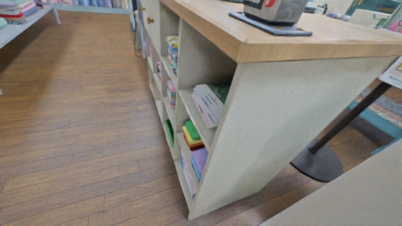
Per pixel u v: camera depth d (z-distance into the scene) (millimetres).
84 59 1904
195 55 518
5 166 872
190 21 301
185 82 578
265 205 889
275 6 196
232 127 324
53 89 1414
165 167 986
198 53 517
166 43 755
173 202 841
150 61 1308
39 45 2034
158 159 1022
